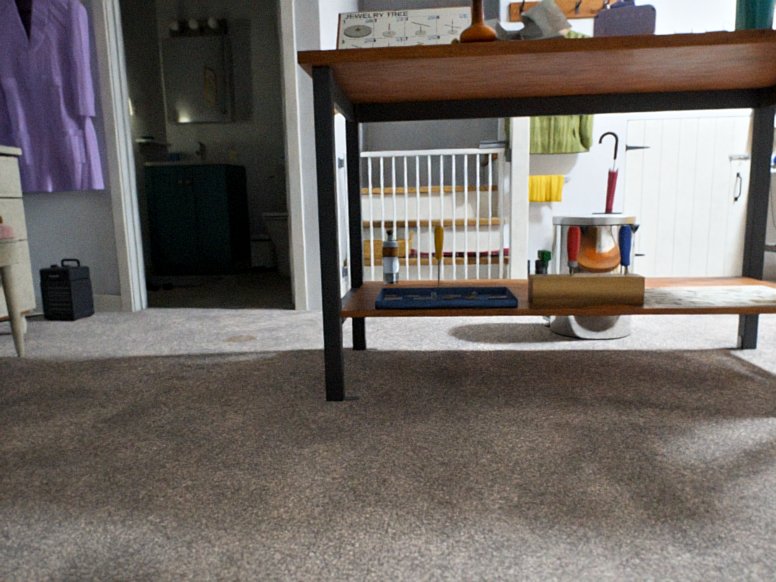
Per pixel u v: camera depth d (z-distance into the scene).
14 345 1.928
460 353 1.859
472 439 1.187
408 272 3.057
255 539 0.850
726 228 3.273
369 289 1.733
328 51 1.274
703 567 0.761
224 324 2.407
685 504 0.917
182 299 3.092
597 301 1.399
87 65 2.530
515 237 2.870
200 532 0.872
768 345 1.865
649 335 2.038
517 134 2.789
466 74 1.430
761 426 1.217
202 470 1.077
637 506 0.915
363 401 1.430
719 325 2.167
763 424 1.228
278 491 0.991
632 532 0.844
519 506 0.923
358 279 1.888
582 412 1.322
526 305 1.409
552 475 1.024
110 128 2.617
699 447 1.123
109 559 0.810
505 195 3.337
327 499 0.960
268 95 4.330
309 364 1.773
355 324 1.914
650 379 1.548
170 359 1.872
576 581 0.739
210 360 1.847
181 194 4.038
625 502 0.928
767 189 1.742
